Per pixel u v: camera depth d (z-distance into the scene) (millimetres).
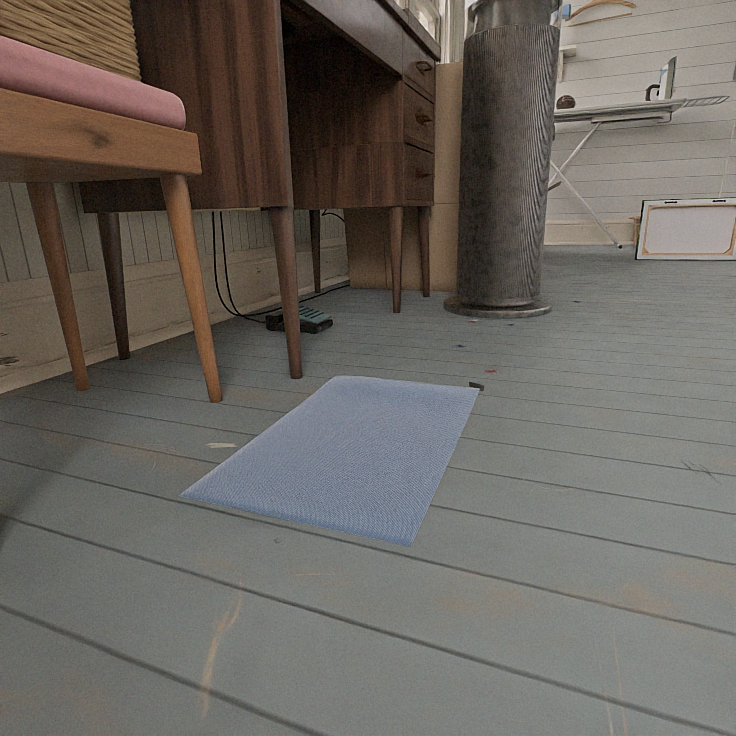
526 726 286
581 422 685
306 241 1892
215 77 779
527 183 1275
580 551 430
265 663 331
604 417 699
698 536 445
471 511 491
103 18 577
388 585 397
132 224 1135
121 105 565
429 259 1777
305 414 738
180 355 1075
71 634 359
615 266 2399
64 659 339
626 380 844
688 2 3199
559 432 657
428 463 585
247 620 367
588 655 330
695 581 392
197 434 683
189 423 720
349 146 1342
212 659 336
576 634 347
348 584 400
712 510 482
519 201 1282
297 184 1431
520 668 322
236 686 316
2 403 821
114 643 350
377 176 1337
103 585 406
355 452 617
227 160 814
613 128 3546
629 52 3387
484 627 355
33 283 925
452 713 295
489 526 467
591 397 773
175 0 768
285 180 785
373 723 291
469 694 306
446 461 588
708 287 1735
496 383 847
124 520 493
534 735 281
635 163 3557
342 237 2168
